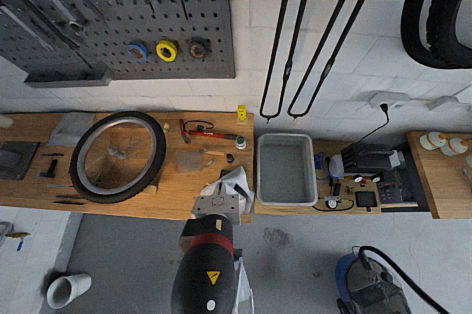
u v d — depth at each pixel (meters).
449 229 1.474
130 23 0.441
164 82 0.699
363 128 1.024
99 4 0.391
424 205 0.939
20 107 0.872
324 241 1.454
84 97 0.790
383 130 1.034
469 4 0.371
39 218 1.158
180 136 0.841
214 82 0.700
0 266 0.933
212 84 0.712
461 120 0.871
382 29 0.453
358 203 1.007
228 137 0.813
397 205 1.351
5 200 0.717
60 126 0.843
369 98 0.750
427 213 1.530
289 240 1.460
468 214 0.795
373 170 0.827
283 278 1.352
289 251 1.427
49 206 0.711
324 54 0.549
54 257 1.255
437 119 0.876
